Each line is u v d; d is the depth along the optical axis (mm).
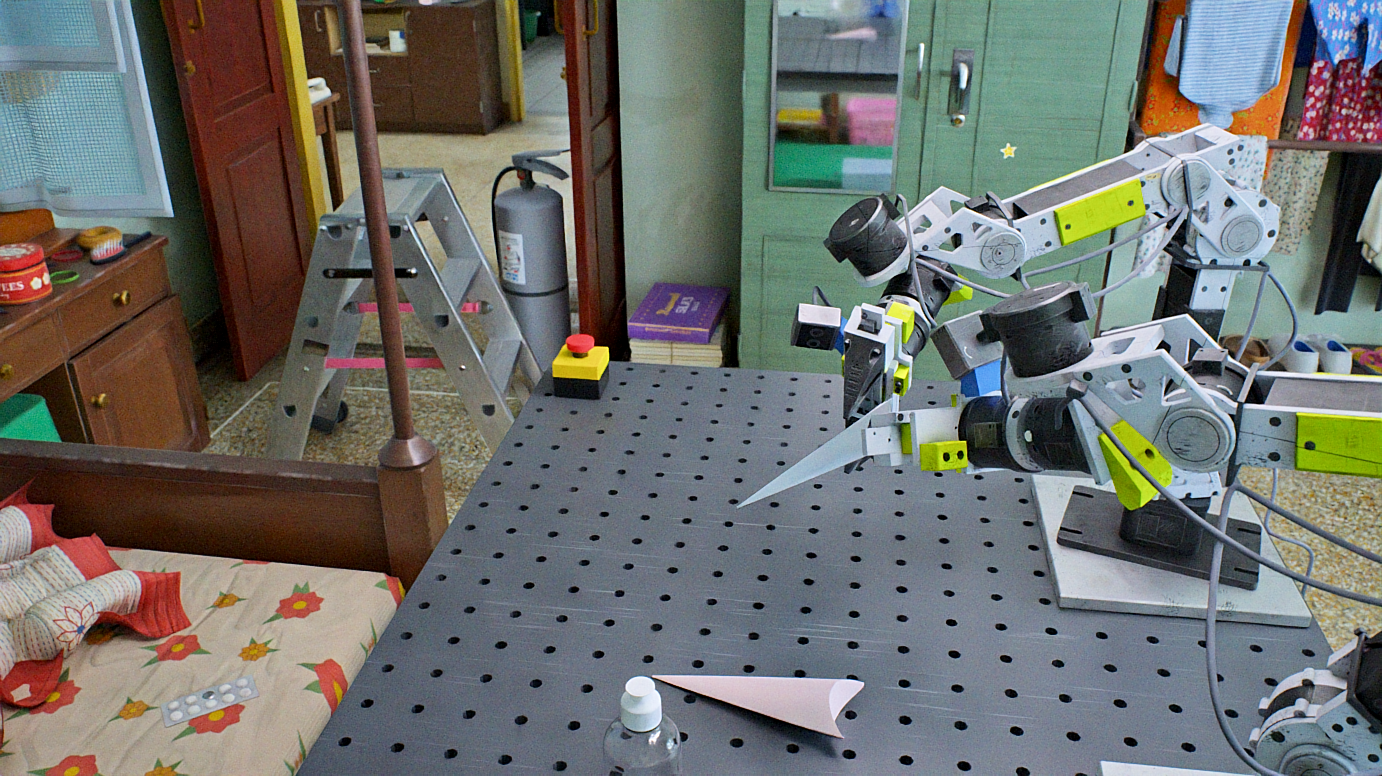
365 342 3836
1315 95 2824
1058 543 1268
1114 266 3329
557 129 6589
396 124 6530
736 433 1542
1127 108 2638
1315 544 2720
